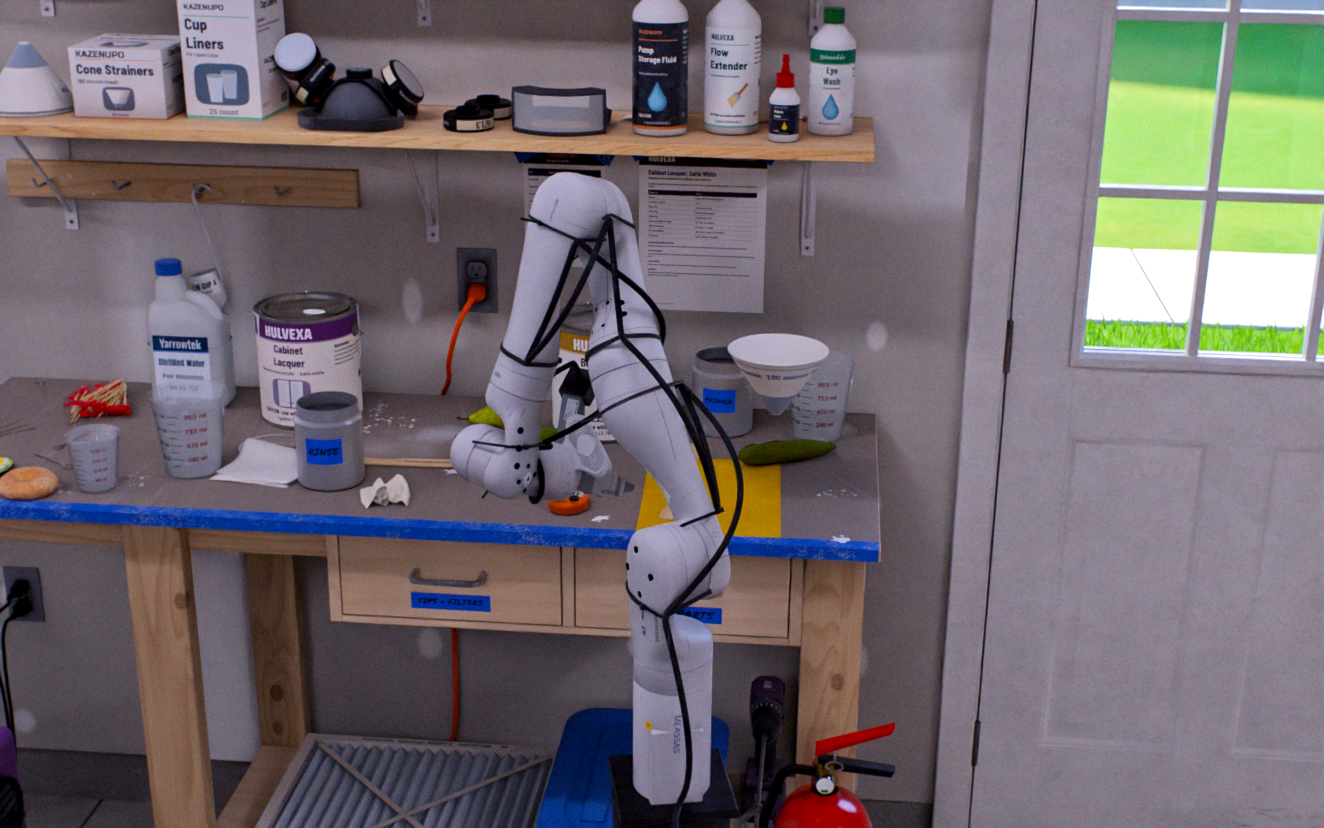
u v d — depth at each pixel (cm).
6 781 269.6
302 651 322.9
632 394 195.8
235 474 267.7
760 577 251.8
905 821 331.3
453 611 258.4
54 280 308.0
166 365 292.7
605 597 255.3
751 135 269.1
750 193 290.8
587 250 197.4
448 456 277.6
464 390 308.1
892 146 285.9
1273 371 292.7
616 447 282.2
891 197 288.9
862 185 288.6
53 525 263.9
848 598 251.7
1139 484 302.9
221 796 343.8
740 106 267.0
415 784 310.7
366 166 295.4
